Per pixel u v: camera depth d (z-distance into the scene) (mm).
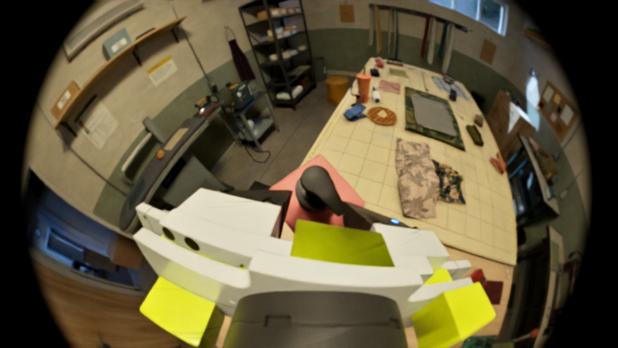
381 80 1054
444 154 615
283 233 584
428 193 498
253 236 51
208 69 1317
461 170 554
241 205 66
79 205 418
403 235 67
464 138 645
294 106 2415
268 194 99
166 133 1217
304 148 1979
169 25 534
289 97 2335
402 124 754
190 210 55
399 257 52
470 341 193
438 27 1152
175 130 1212
